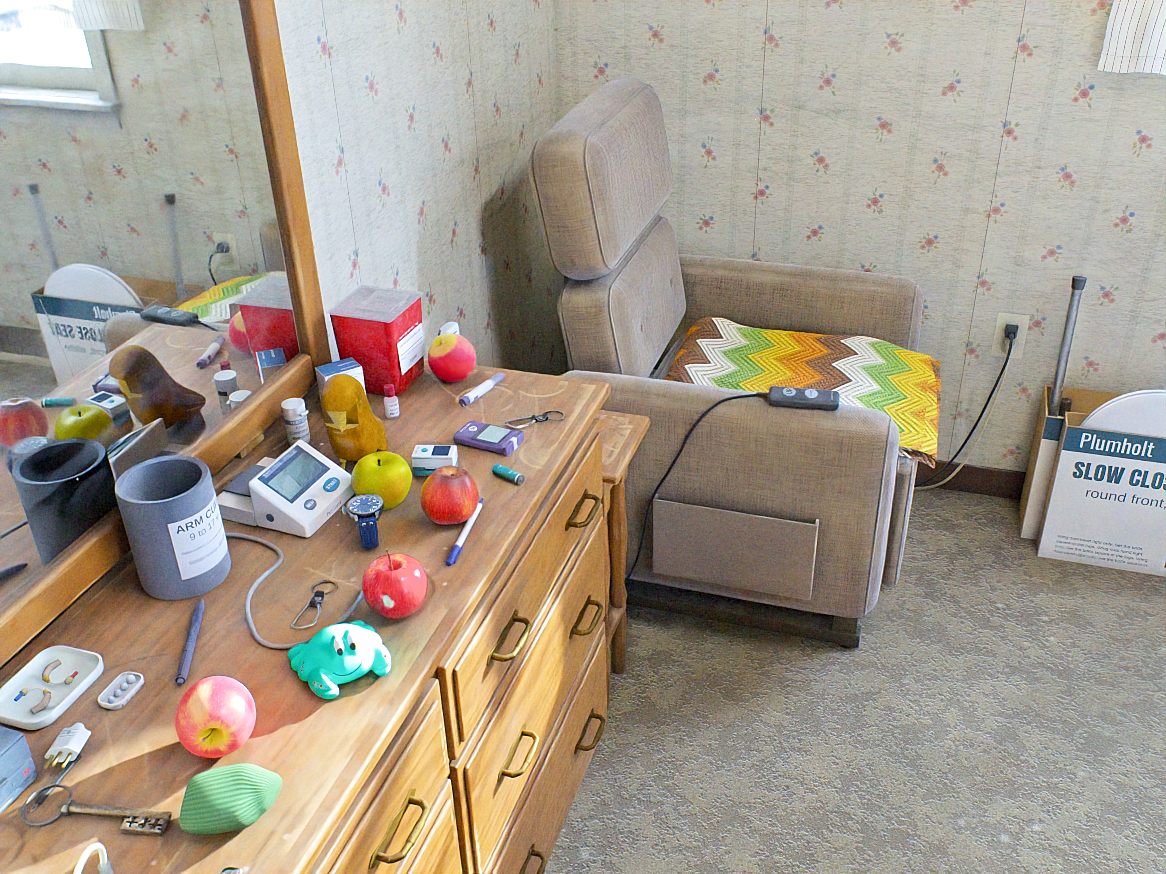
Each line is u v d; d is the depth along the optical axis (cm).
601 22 260.8
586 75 268.2
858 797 206.5
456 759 138.5
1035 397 272.5
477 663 137.3
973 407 278.9
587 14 260.9
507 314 261.8
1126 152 239.2
